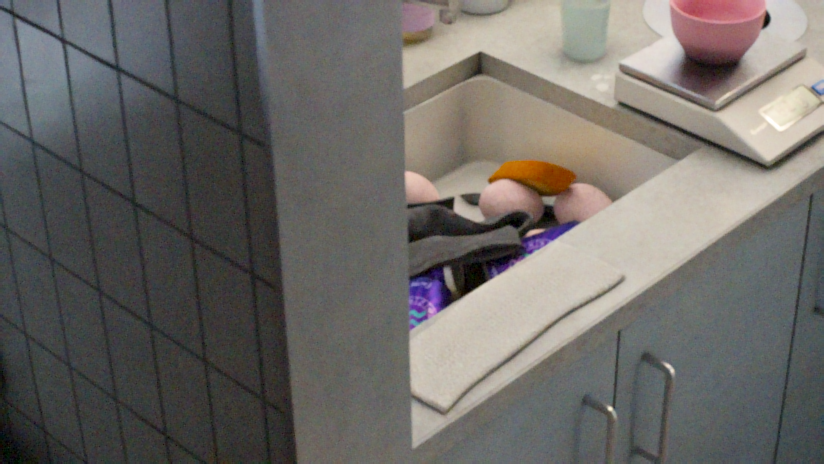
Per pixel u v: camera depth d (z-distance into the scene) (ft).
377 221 3.689
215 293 3.784
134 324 4.123
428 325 5.428
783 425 7.011
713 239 5.795
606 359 5.701
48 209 4.192
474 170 7.049
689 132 6.369
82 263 4.183
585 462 5.883
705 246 5.763
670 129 6.388
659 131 6.400
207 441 4.115
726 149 6.267
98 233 4.057
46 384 4.652
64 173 4.052
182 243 3.794
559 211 6.589
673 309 5.904
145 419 4.304
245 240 3.602
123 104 3.722
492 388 5.168
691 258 5.715
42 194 4.181
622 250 5.749
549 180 6.503
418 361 5.247
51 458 4.853
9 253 4.463
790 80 6.431
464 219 6.259
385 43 3.478
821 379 7.114
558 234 6.085
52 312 4.426
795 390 6.957
